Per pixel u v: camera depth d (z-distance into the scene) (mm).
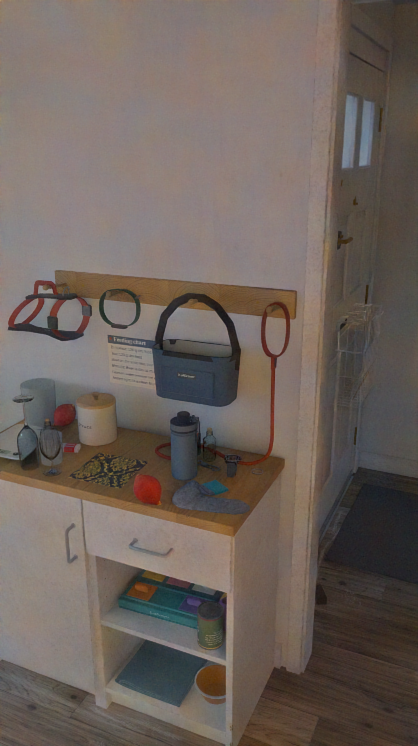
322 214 1687
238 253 1832
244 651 1869
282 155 1698
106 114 1867
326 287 1762
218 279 1882
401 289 3245
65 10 1821
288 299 1795
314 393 1852
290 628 2146
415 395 3381
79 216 2009
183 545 1696
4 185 2089
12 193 2086
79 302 2109
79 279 2060
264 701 2089
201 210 1838
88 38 1819
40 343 2230
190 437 1780
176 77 1750
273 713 2044
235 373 1858
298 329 1829
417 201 3089
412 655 2277
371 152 2856
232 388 1859
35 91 1938
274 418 1947
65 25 1835
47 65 1896
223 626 1845
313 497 1975
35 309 2141
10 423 2406
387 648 2309
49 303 2161
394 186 3111
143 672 2060
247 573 1792
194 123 1769
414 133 3005
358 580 2672
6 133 2025
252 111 1695
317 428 1898
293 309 1798
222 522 1619
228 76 1693
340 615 2472
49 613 2000
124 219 1948
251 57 1655
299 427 1904
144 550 1708
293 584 2086
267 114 1682
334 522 3086
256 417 1971
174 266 1928
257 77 1664
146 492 1666
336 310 2644
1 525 1966
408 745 1934
